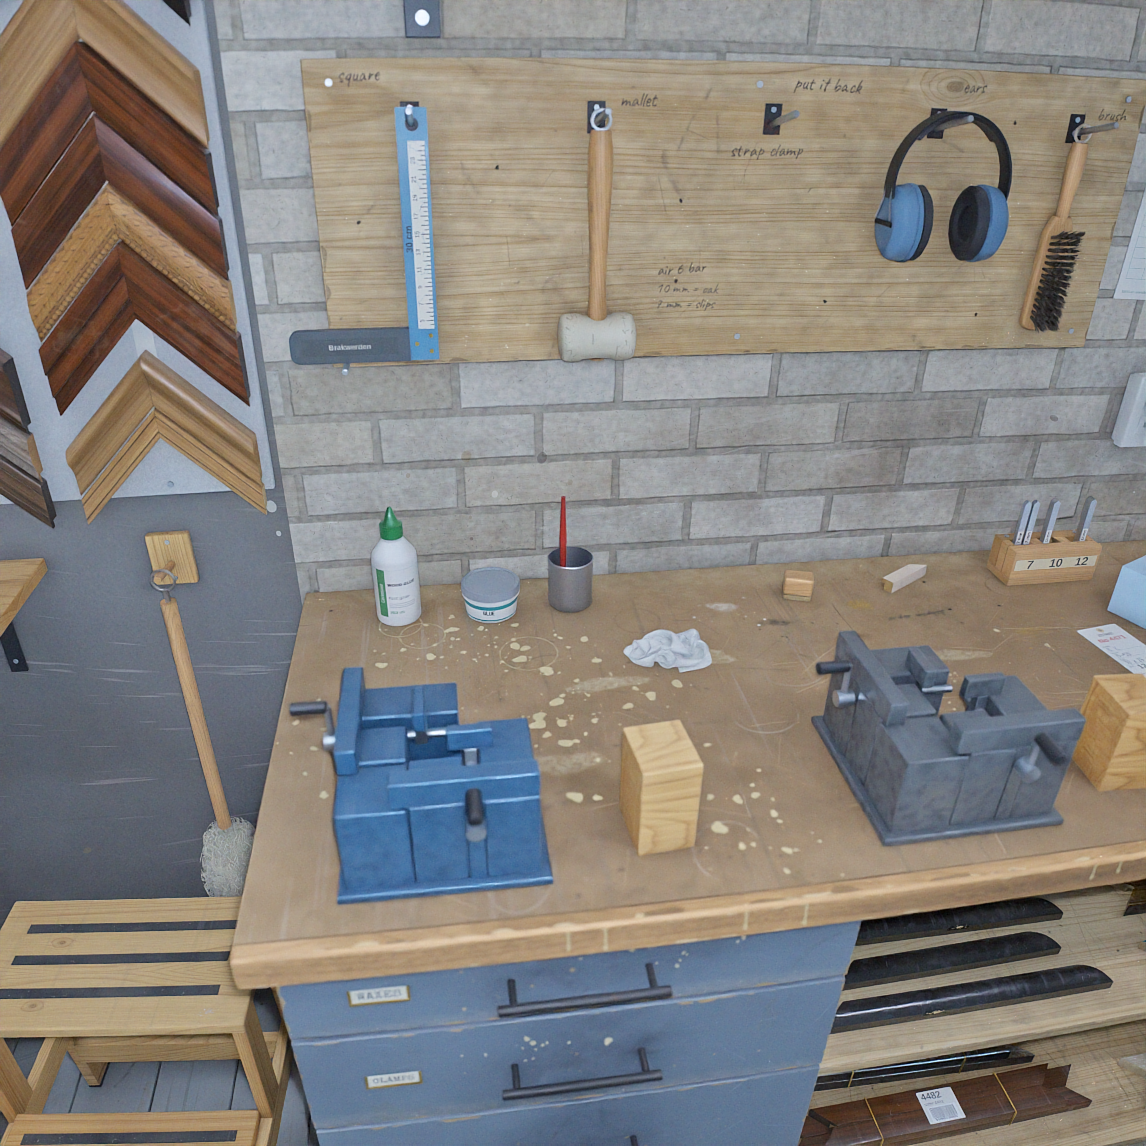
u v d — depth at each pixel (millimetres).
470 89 1024
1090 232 1208
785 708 1097
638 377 1244
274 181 1059
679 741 876
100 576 1279
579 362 1222
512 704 1101
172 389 1118
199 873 1586
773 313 1207
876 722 916
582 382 1237
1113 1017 1156
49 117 956
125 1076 1537
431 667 1167
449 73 1013
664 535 1374
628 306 1176
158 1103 1496
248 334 1132
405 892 836
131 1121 1249
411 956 803
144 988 1199
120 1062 1559
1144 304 1292
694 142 1086
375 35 998
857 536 1424
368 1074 929
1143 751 941
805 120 1090
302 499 1264
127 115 969
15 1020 1150
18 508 1211
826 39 1063
